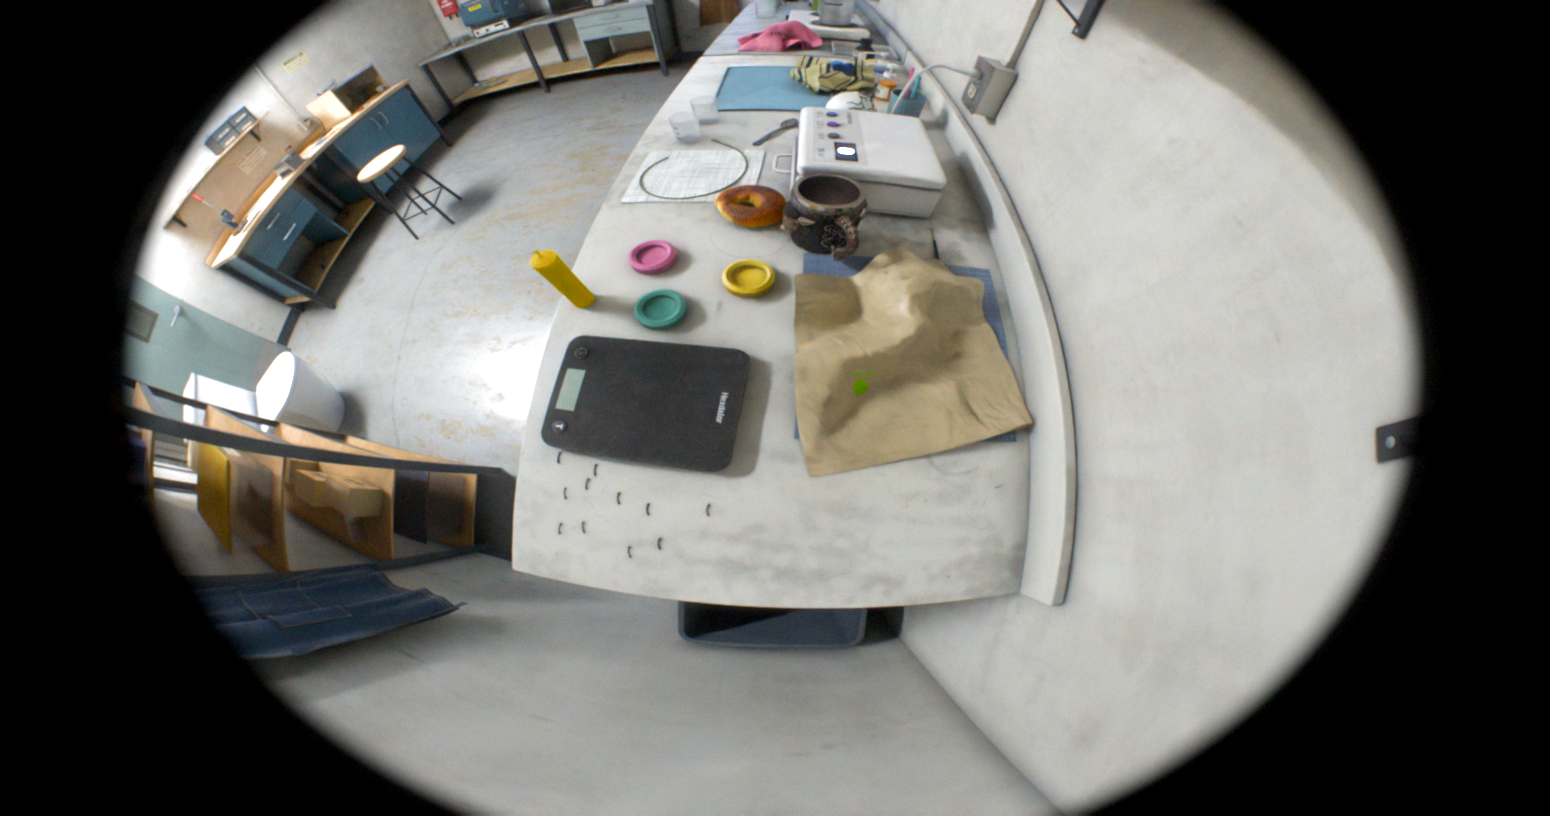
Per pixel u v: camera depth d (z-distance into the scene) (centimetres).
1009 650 34.0
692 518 39.8
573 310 48.9
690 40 226.3
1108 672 17.6
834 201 49.0
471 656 39.0
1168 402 23.9
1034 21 26.0
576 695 36.6
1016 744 19.9
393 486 73.4
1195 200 18.2
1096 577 26.6
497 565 95.9
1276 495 11.2
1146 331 26.9
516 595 75.5
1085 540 30.4
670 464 40.3
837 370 40.4
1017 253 46.5
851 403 43.8
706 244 52.7
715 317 48.4
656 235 53.4
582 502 40.1
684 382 43.5
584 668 46.6
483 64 209.4
